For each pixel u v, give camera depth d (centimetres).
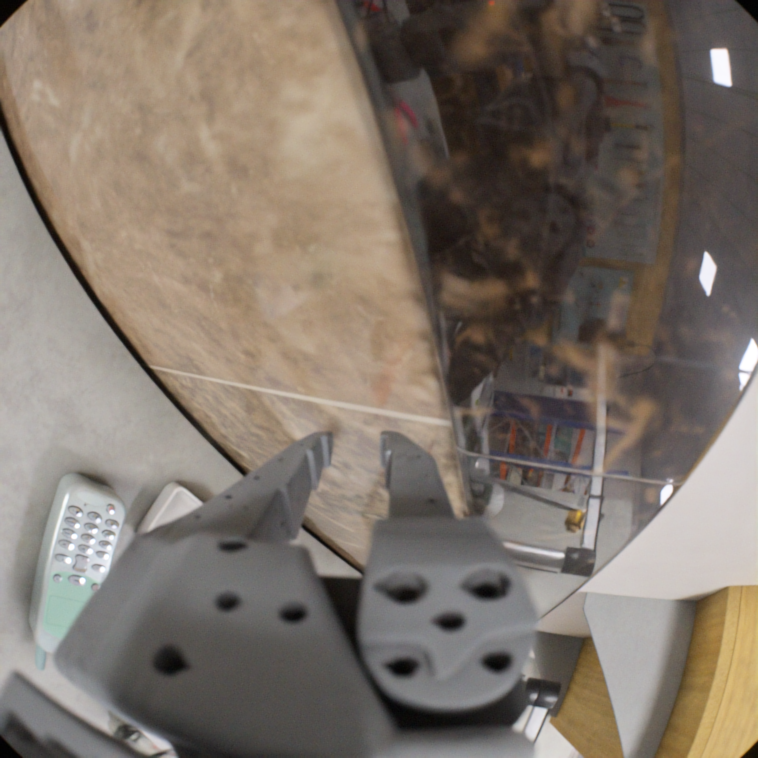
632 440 7.4
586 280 5.2
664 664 18.7
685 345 5.0
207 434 27.4
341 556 49.7
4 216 9.7
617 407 6.9
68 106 6.5
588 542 12.5
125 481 19.5
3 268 10.5
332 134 6.0
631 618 24.0
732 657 12.0
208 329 13.9
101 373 17.6
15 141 8.6
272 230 8.6
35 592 11.4
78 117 6.9
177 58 5.0
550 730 49.4
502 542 15.9
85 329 16.3
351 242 8.0
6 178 8.9
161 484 22.2
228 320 12.7
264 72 5.1
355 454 17.0
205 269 10.9
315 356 12.1
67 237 13.6
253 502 7.2
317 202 7.4
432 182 5.2
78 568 13.8
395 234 7.3
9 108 6.6
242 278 10.5
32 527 12.8
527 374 7.4
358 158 6.2
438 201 5.4
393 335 9.8
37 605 10.8
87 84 5.7
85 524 14.8
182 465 24.0
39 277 12.8
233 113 6.1
